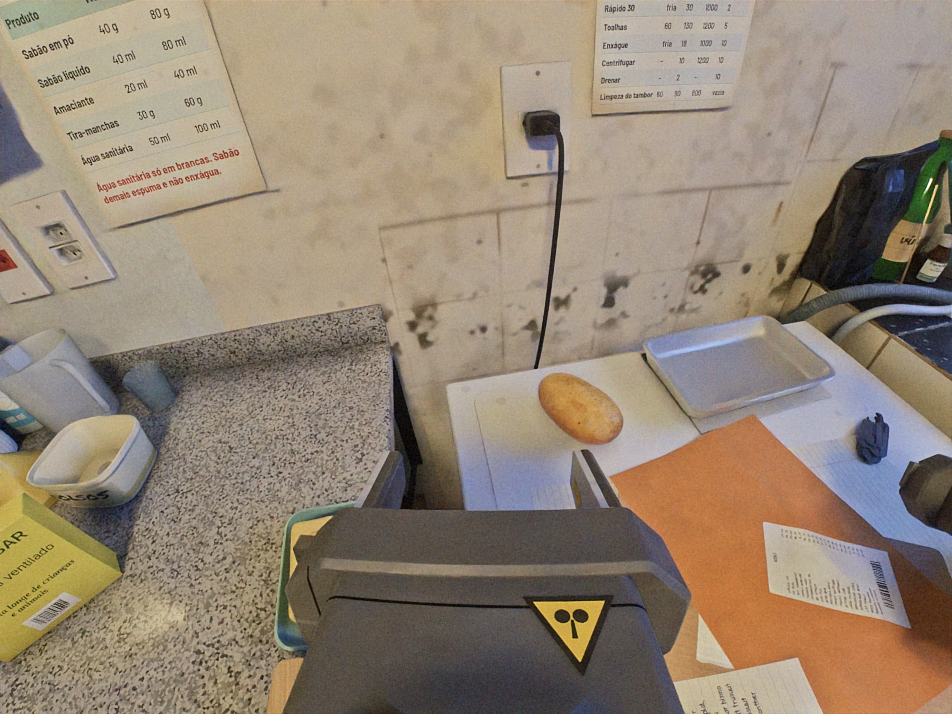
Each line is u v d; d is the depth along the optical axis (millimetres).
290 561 306
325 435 454
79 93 328
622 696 65
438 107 396
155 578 332
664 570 94
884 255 520
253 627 296
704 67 382
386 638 81
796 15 354
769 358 490
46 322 491
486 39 358
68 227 405
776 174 477
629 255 540
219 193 416
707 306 618
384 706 65
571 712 62
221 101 358
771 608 275
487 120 410
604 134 430
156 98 345
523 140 418
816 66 389
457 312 571
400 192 452
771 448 394
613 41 362
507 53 368
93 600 316
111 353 541
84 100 333
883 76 397
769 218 521
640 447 424
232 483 412
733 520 339
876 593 263
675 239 530
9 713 243
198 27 314
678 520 349
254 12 318
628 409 467
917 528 299
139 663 274
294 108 379
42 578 276
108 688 260
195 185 406
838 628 254
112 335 521
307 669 74
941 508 223
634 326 627
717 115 423
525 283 552
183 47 322
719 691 242
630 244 529
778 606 275
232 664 274
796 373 463
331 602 91
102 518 387
